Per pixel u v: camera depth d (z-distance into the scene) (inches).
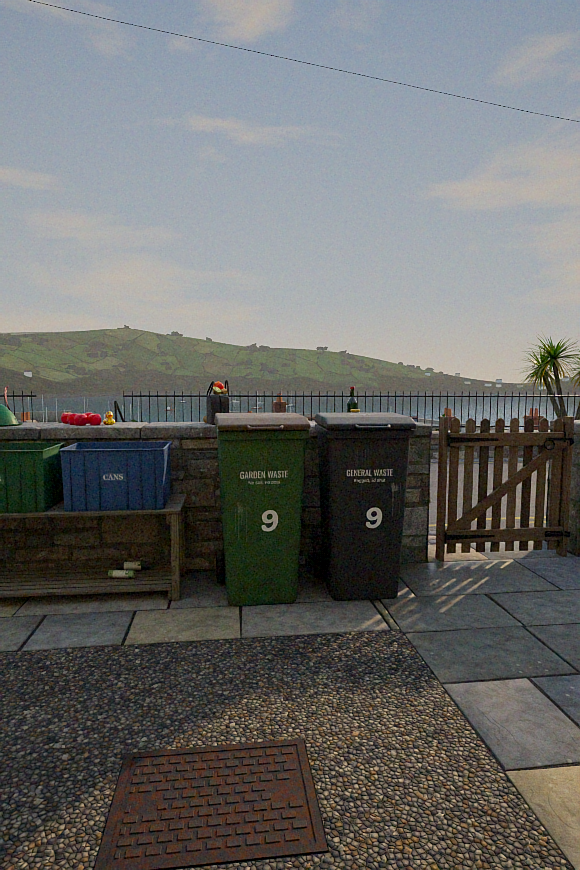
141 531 132.99
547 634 101.60
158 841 55.23
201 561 135.81
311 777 64.32
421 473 141.02
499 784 63.49
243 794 61.76
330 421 111.34
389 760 67.50
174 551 115.98
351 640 99.31
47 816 58.57
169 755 68.23
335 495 113.68
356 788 62.79
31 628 103.30
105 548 132.41
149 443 128.33
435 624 105.77
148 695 81.49
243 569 112.83
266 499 111.59
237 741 71.02
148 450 113.79
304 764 66.52
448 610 112.32
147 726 74.08
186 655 93.60
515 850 54.46
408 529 141.97
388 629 103.60
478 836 55.99
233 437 108.00
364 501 114.37
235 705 79.01
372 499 114.47
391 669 89.19
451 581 128.99
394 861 53.16
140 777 64.23
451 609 112.81
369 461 113.23
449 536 143.07
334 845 54.99
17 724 74.43
